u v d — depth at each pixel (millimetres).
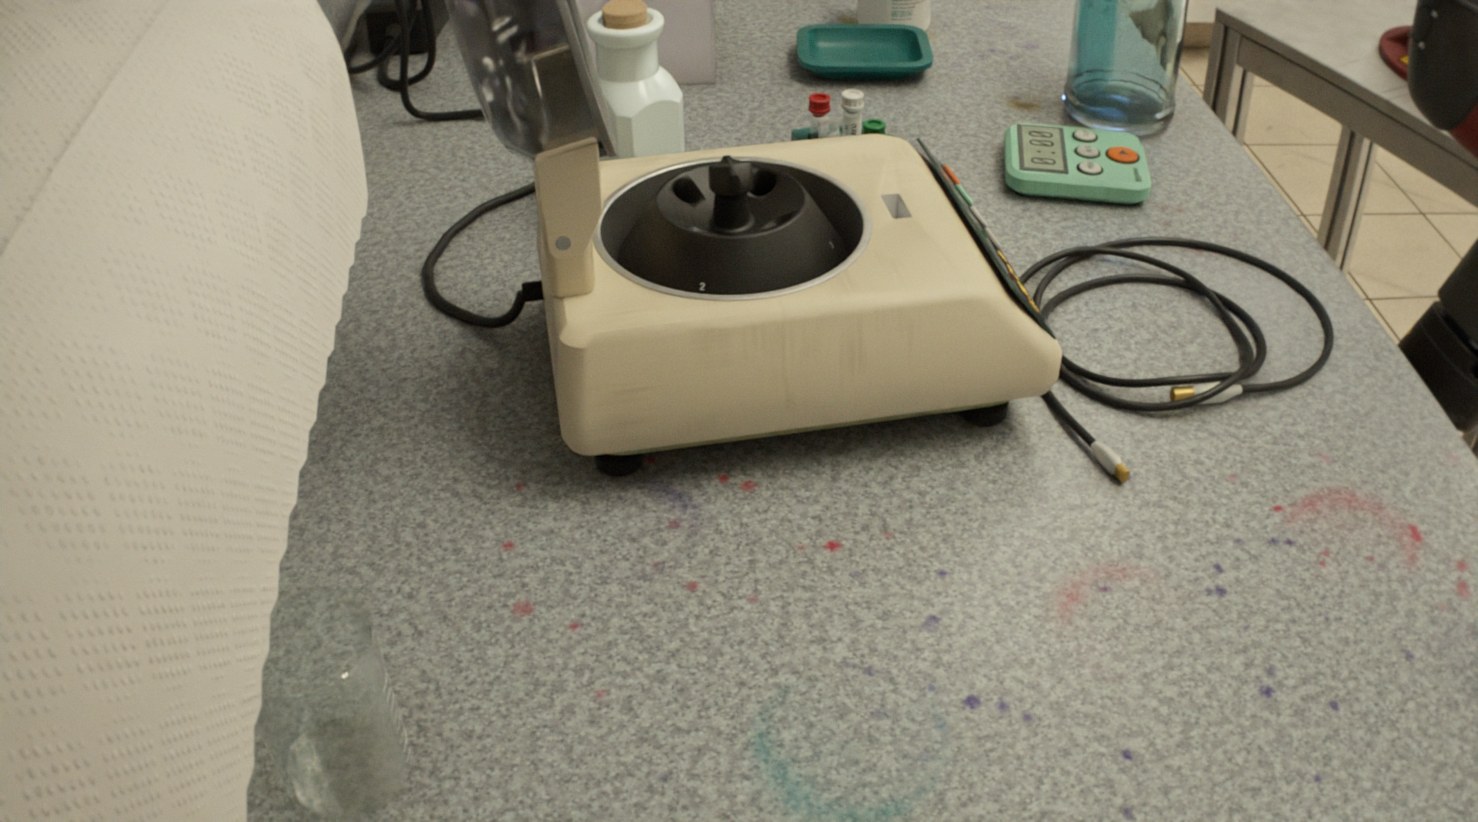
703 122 852
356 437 613
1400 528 557
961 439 608
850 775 467
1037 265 709
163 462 210
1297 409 623
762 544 557
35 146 220
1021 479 587
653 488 585
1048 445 604
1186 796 454
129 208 228
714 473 592
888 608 529
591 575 544
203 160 258
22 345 188
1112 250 717
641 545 558
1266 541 553
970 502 576
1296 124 2866
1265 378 642
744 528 565
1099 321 679
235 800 218
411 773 467
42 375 188
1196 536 557
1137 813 450
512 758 473
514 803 458
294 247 297
